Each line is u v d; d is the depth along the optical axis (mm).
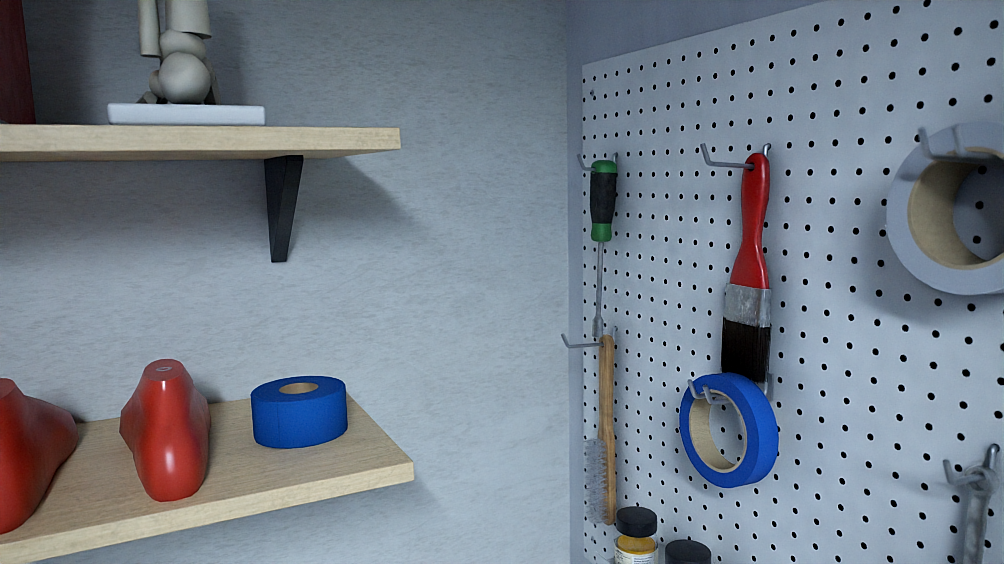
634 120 887
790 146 677
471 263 1034
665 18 856
